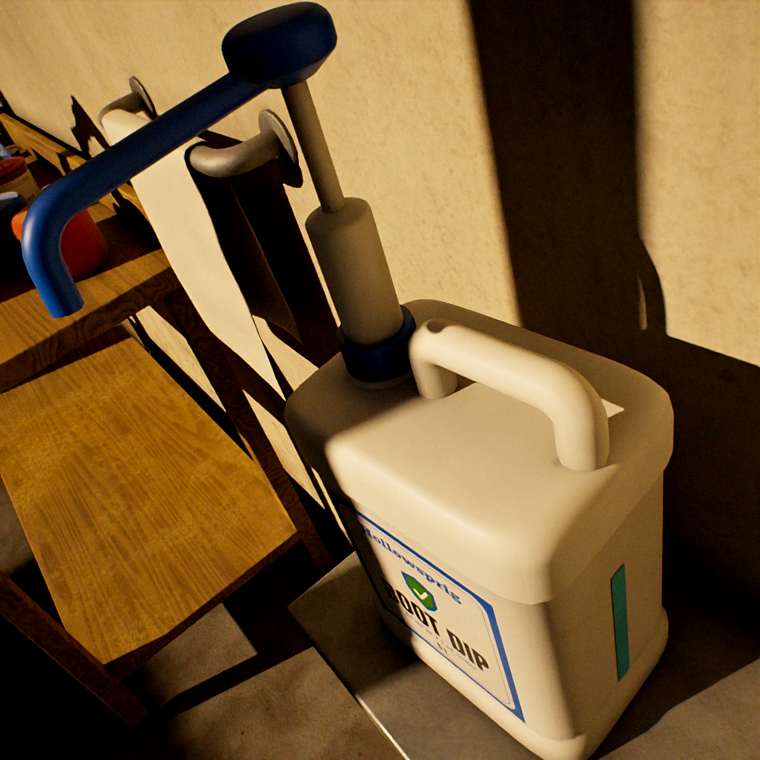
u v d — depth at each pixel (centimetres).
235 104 27.3
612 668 39.9
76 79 110.9
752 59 26.1
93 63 97.9
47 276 24.6
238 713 144.0
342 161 56.5
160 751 142.2
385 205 55.1
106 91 100.9
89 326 102.3
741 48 26.2
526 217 42.1
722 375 36.7
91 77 103.0
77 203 24.4
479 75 38.3
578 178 36.9
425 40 40.2
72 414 207.2
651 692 44.5
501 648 35.3
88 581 155.3
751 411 36.5
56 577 158.8
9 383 98.6
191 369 199.1
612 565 34.0
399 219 54.6
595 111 33.4
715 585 48.7
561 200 38.9
